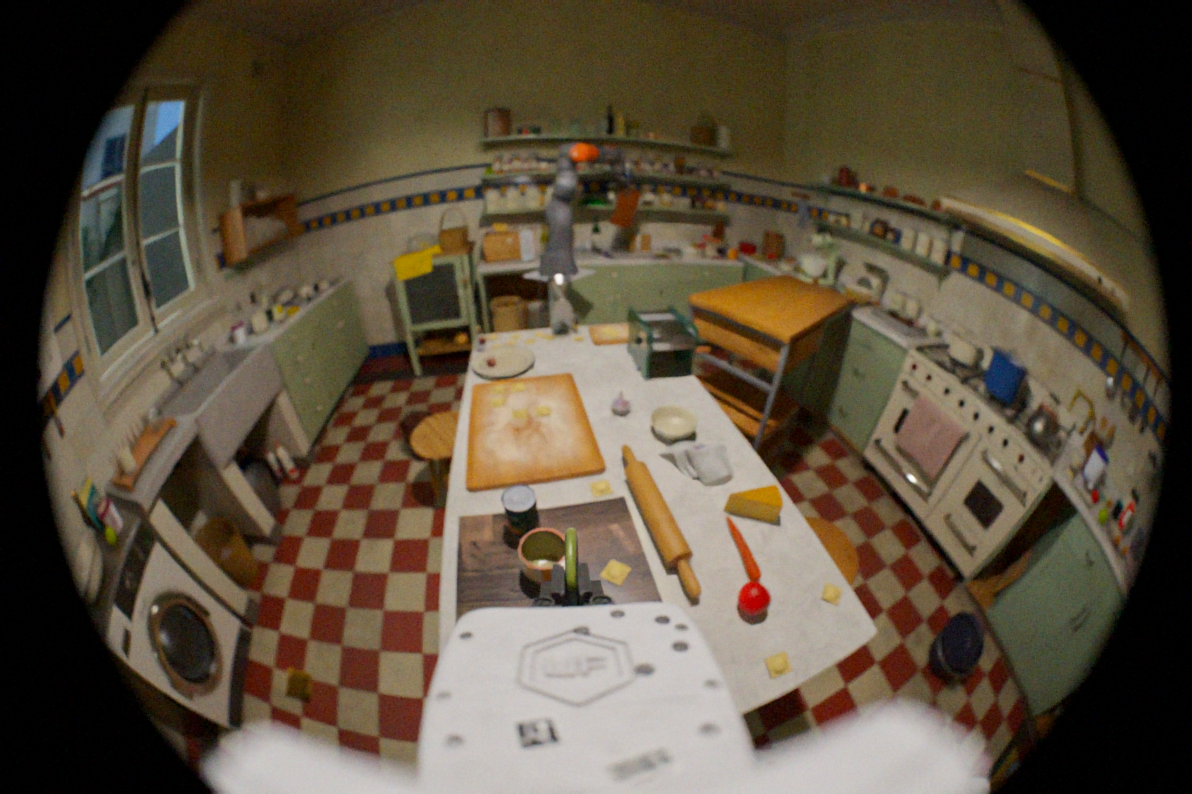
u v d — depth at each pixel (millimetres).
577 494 785
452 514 711
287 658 751
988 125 751
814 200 2600
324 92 1606
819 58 1846
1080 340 540
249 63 773
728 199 2995
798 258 2965
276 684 613
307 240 2258
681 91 2366
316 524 1420
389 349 3022
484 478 786
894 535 1422
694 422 959
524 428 949
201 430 811
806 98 2232
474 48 1831
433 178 2362
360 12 1226
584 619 121
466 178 2438
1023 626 440
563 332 1527
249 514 1073
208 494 947
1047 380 816
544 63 2046
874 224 1935
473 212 2604
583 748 55
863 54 1402
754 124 2615
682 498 777
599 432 975
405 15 1445
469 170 2409
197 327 1120
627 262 2630
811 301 1582
